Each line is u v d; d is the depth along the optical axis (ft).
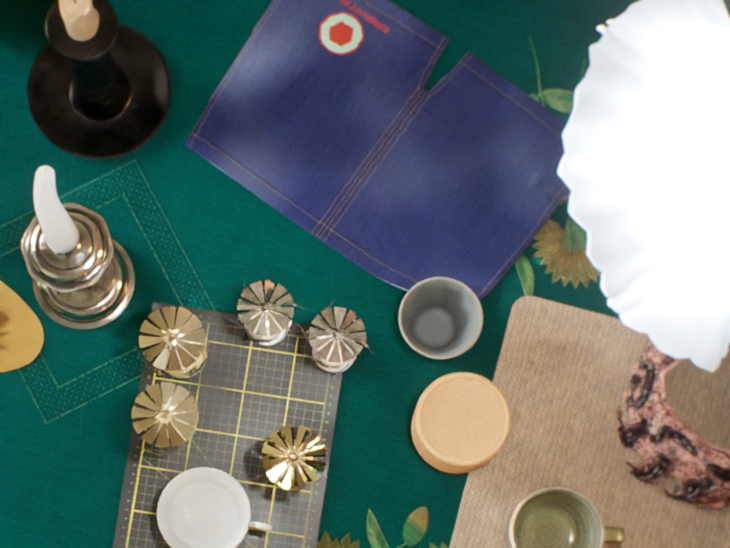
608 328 6.276
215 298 6.312
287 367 6.271
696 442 6.104
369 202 6.334
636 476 6.183
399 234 6.326
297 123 6.380
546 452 6.223
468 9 6.436
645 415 6.152
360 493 6.222
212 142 6.366
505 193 6.332
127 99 6.386
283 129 6.377
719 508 6.155
